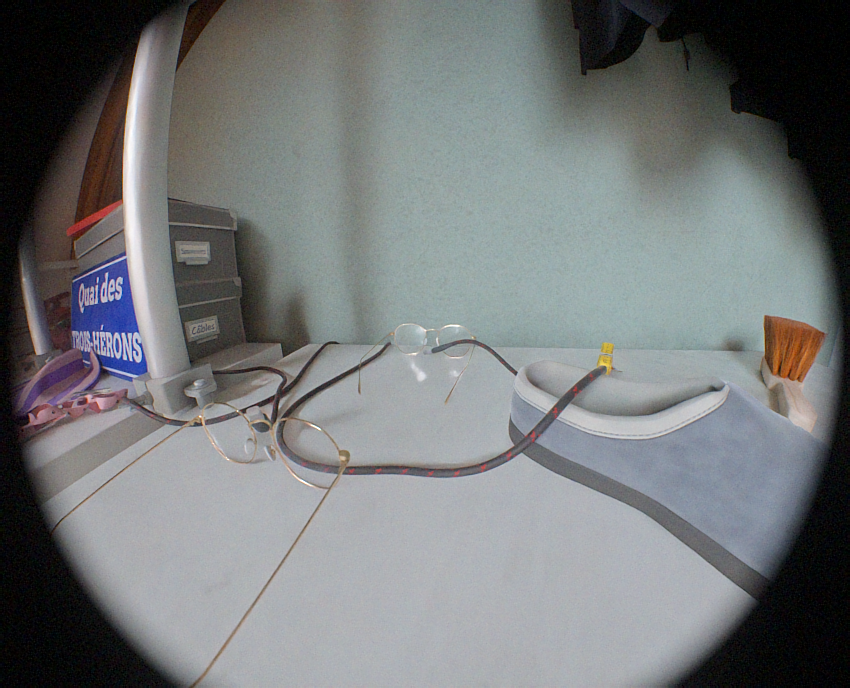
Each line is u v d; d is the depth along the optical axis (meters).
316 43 0.347
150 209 0.168
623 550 0.090
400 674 0.055
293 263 0.479
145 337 0.188
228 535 0.100
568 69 0.319
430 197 0.419
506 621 0.071
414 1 0.307
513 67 0.333
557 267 0.424
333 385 0.286
